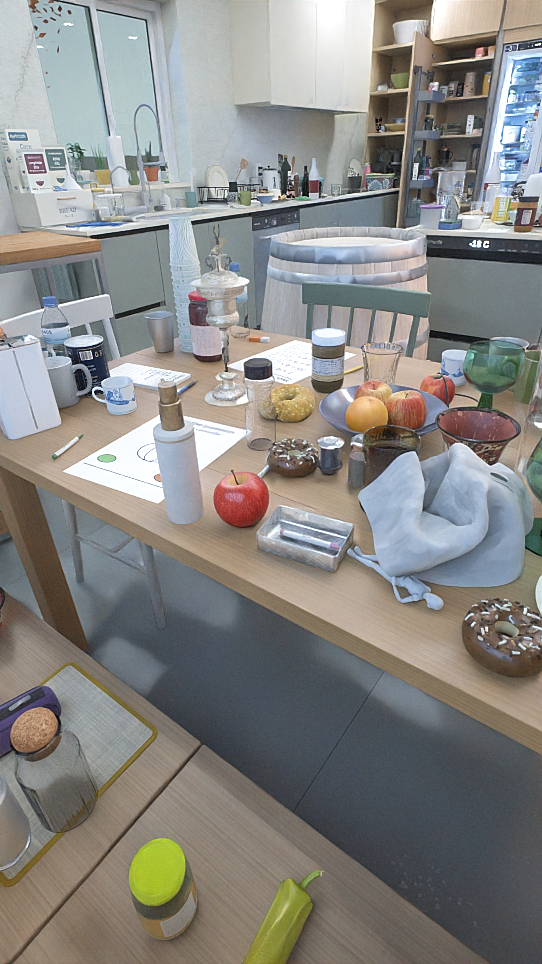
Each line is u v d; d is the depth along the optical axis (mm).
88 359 1134
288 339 1506
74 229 2693
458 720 1276
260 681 1390
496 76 4538
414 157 4947
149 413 1090
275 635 1522
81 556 1860
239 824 682
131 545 1905
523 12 4211
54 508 2128
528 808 1100
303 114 4594
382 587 628
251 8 3543
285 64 3750
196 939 582
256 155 4281
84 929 593
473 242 2160
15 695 860
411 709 1305
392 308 1542
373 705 1318
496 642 513
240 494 699
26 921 601
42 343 3282
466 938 921
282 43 3666
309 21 3815
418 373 1238
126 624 1577
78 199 2910
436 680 520
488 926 935
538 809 1098
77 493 831
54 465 912
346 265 1705
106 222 2771
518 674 504
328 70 4149
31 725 605
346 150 5280
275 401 1028
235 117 3981
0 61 2635
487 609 547
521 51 4371
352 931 584
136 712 824
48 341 1158
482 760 1190
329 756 1210
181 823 685
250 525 730
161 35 3451
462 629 549
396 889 986
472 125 4990
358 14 4240
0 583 1752
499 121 4731
